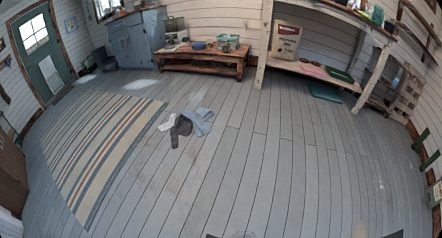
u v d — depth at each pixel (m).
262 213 0.511
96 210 0.449
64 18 1.002
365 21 0.406
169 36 1.264
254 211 0.522
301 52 1.201
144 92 1.213
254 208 0.532
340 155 0.671
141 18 1.026
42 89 1.094
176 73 1.450
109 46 1.935
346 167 0.604
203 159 0.724
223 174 0.661
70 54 1.537
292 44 0.968
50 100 1.337
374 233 0.242
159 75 1.448
